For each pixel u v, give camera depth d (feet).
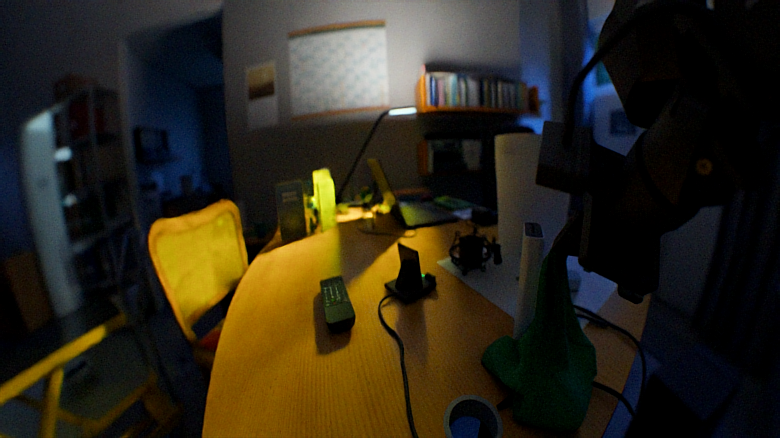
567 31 6.110
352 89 5.743
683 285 3.433
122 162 4.598
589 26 5.726
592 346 0.754
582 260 0.507
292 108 5.708
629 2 0.290
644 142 0.330
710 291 2.589
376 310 1.472
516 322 1.046
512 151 1.777
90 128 3.330
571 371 0.708
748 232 1.680
